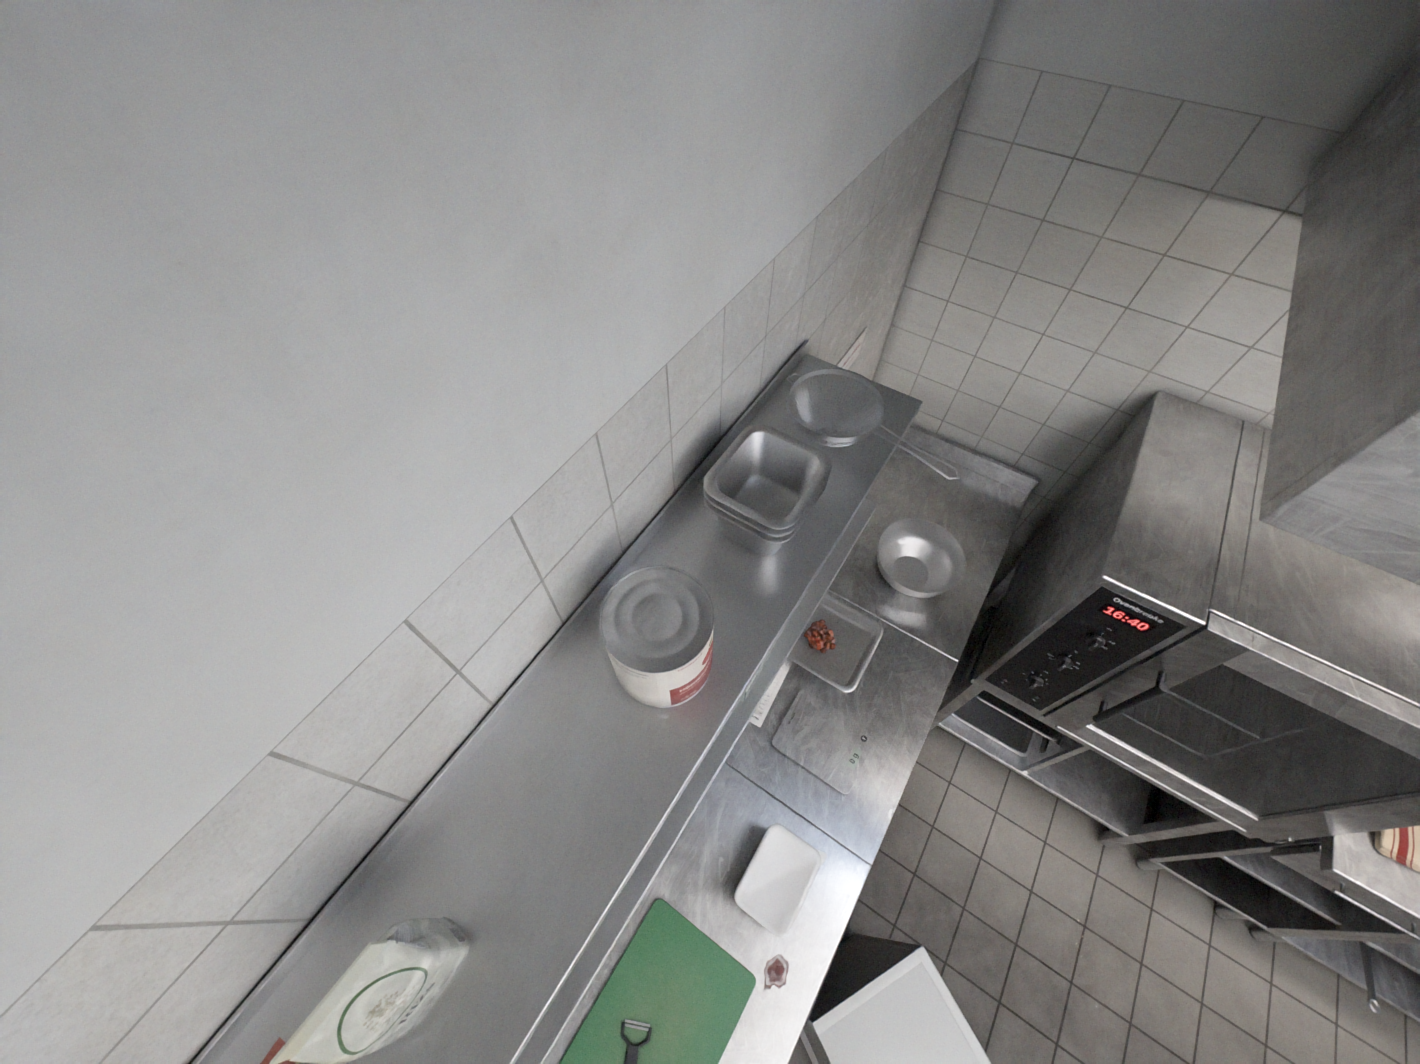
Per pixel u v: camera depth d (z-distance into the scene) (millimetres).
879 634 1783
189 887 487
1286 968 2060
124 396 296
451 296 435
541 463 631
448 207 399
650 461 863
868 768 1604
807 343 1225
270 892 580
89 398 285
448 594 600
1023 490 2123
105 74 241
